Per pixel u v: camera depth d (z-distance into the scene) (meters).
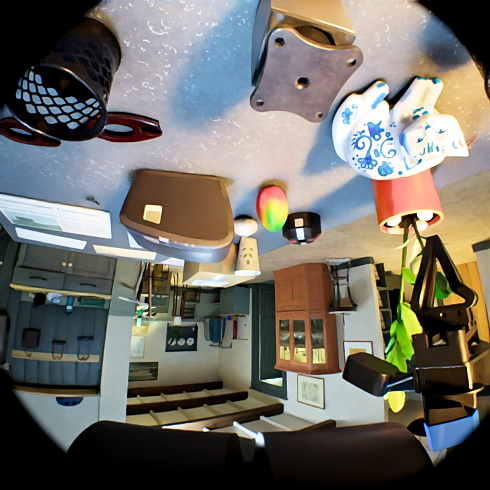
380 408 3.278
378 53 0.235
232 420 4.123
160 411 4.613
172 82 0.272
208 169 0.438
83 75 0.176
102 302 2.565
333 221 0.659
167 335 6.510
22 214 0.579
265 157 0.406
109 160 0.405
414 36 0.211
